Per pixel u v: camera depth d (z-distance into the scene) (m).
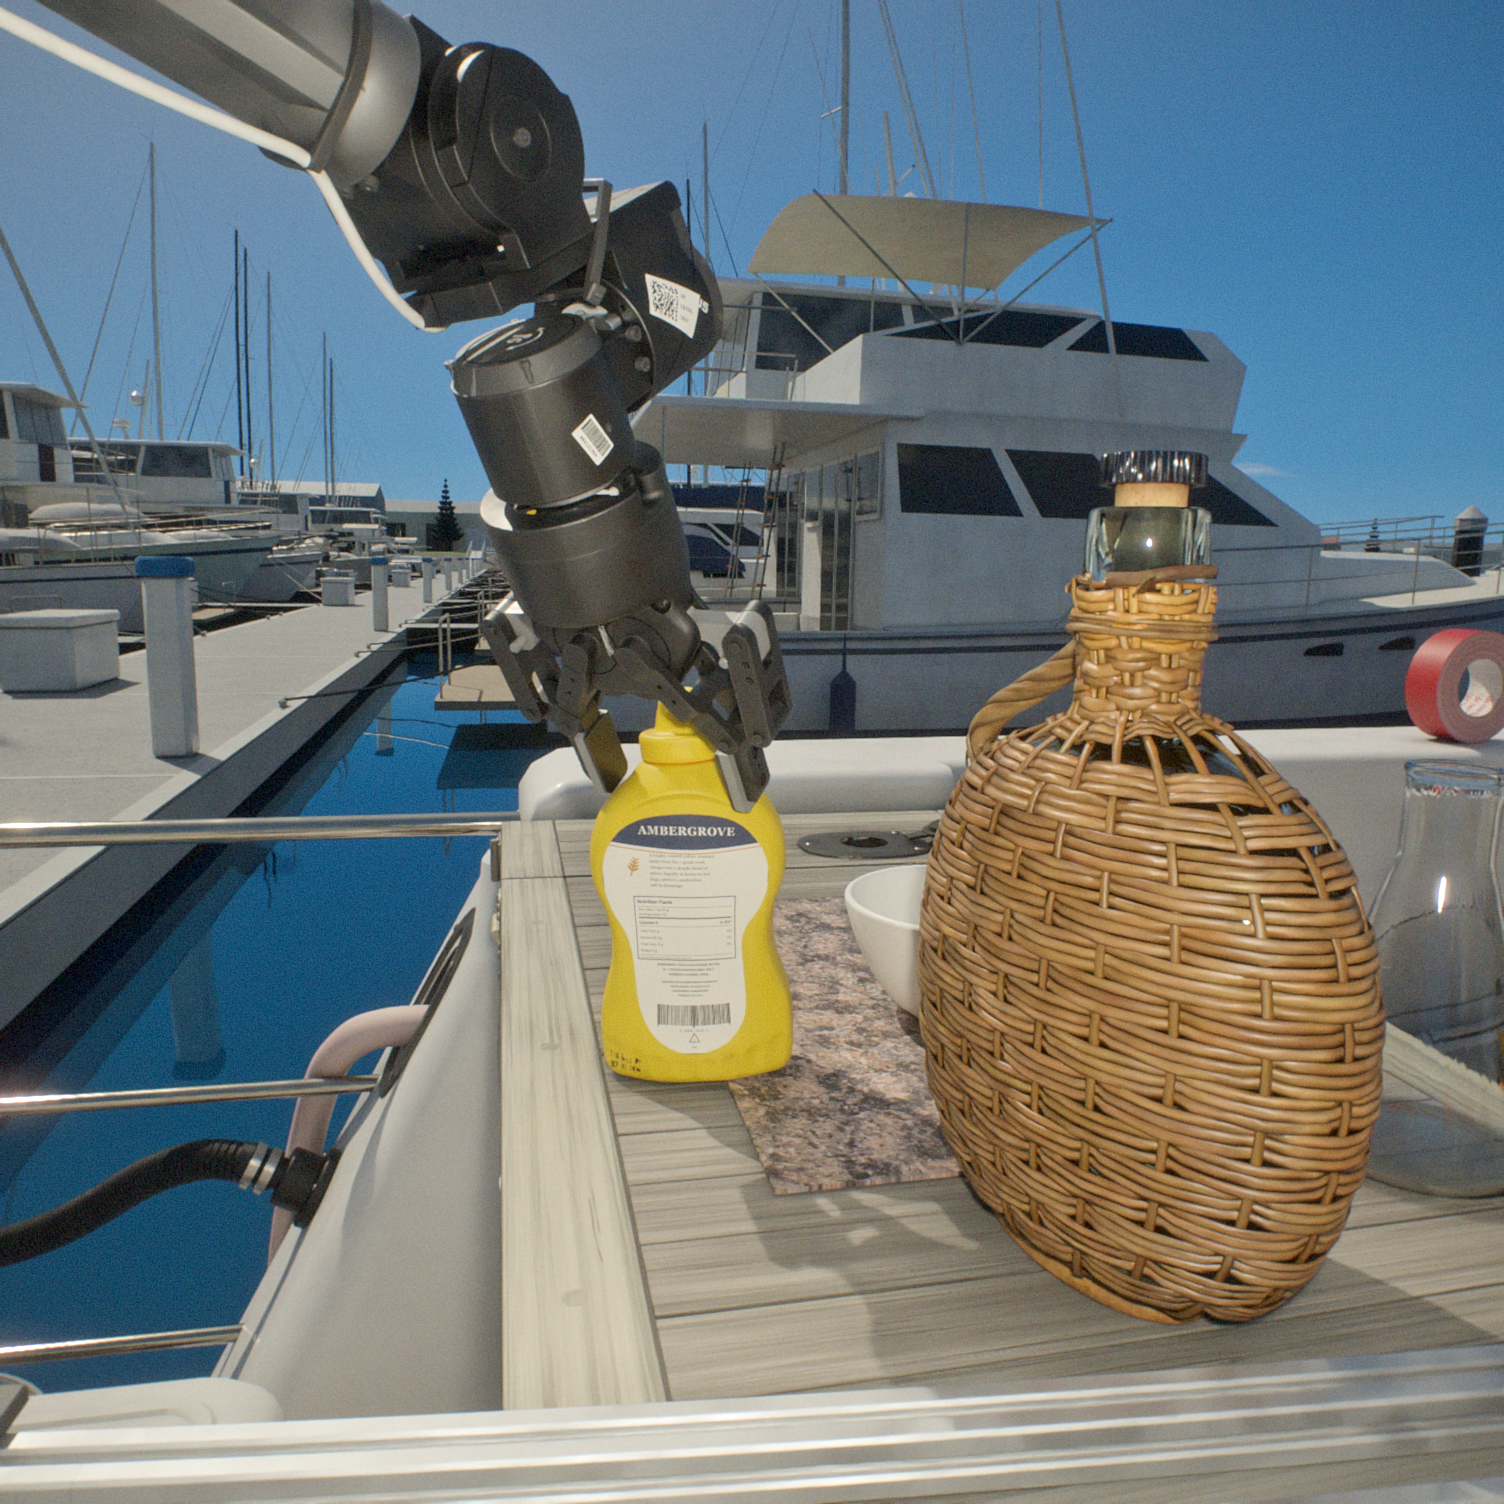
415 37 0.334
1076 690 0.391
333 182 0.347
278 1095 1.205
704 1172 0.473
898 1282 0.401
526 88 0.356
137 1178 1.173
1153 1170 0.343
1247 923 0.325
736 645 0.446
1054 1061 0.367
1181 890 0.333
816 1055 0.581
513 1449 0.295
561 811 1.120
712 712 0.482
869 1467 0.306
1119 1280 0.365
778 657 0.471
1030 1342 0.372
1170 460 0.362
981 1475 0.306
